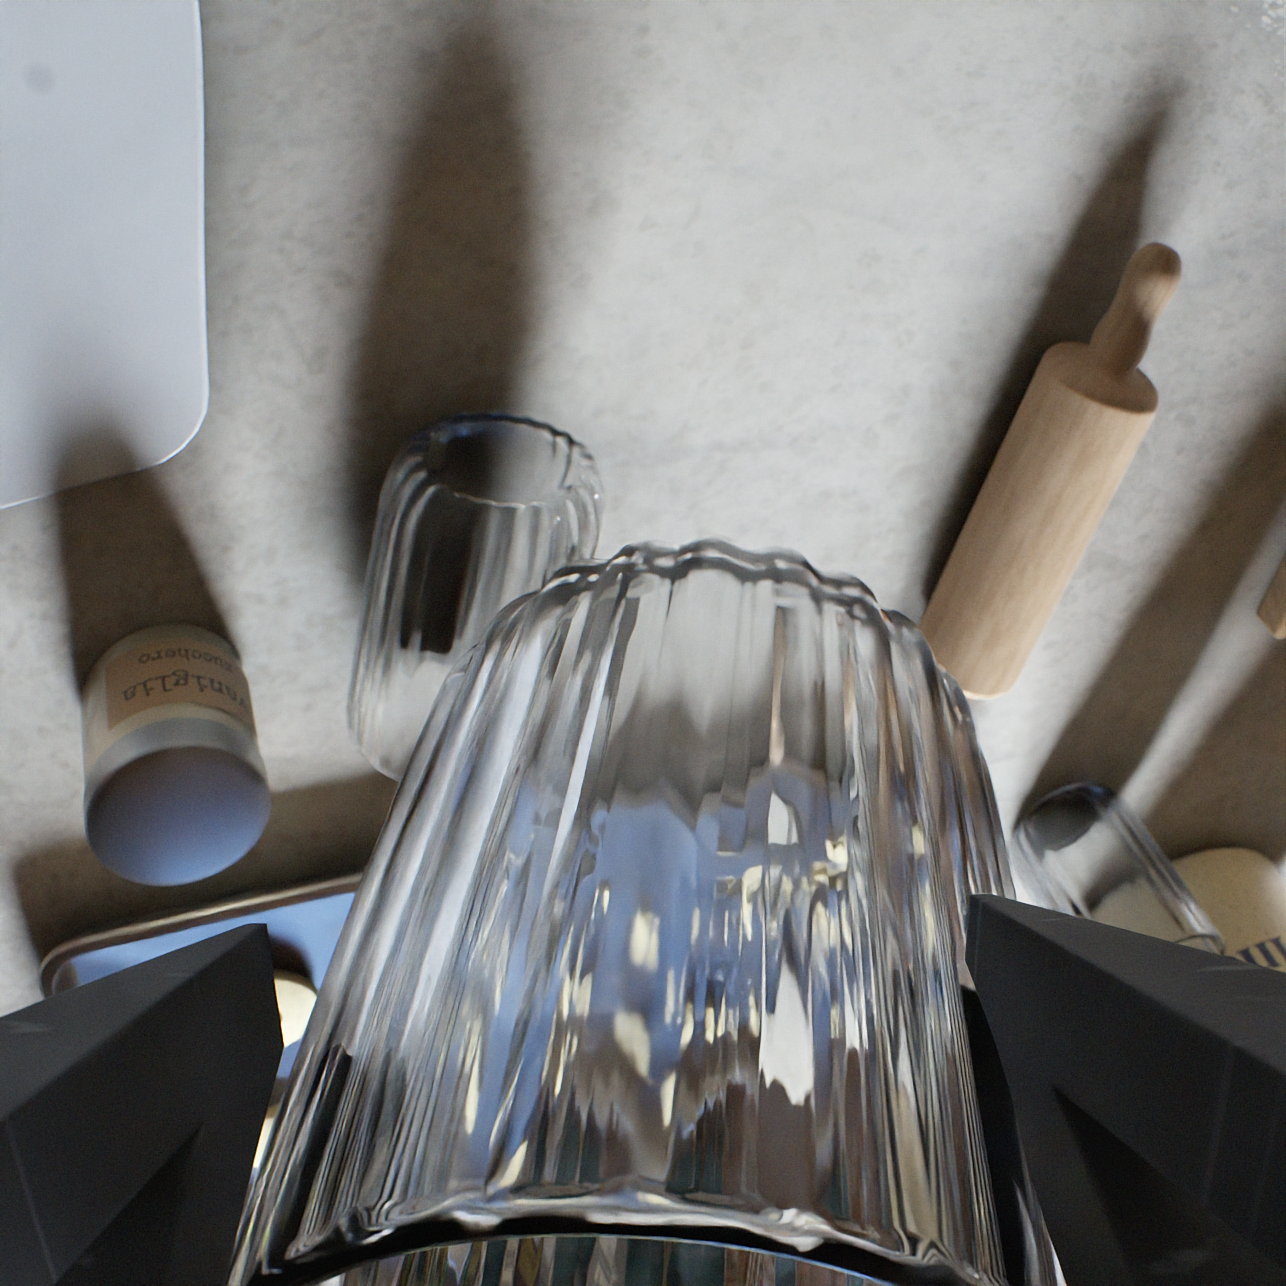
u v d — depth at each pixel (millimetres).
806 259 396
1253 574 607
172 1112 81
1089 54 360
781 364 426
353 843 518
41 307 280
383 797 506
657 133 339
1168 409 505
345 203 317
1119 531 551
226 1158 90
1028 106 372
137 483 357
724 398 428
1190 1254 86
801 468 465
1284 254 457
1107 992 85
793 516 481
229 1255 89
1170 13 353
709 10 310
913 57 345
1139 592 587
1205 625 623
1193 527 566
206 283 316
